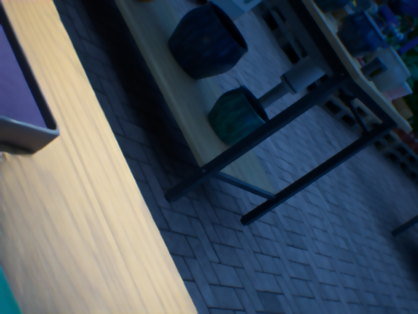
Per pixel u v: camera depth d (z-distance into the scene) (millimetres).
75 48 3201
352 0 3237
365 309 4639
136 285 340
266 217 4036
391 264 6155
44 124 330
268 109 5626
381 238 6426
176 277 378
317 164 5949
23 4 417
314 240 4568
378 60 2853
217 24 3436
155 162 3202
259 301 3251
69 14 3371
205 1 5930
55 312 276
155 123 3474
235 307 3004
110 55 3503
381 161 9364
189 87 3459
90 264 318
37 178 323
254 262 3485
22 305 262
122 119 3173
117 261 339
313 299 3890
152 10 3711
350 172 7010
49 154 344
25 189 309
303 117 6622
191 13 3507
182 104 3226
